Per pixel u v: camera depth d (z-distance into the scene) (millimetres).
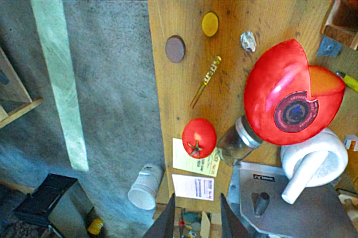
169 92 402
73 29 1221
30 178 2660
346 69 310
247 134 349
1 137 2163
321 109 243
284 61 232
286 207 404
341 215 393
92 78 1425
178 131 464
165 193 1593
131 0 1055
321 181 367
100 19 1150
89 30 1205
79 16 1164
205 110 412
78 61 1359
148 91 1398
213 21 291
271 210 398
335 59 304
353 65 304
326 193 434
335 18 264
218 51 332
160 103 423
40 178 2600
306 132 268
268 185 448
